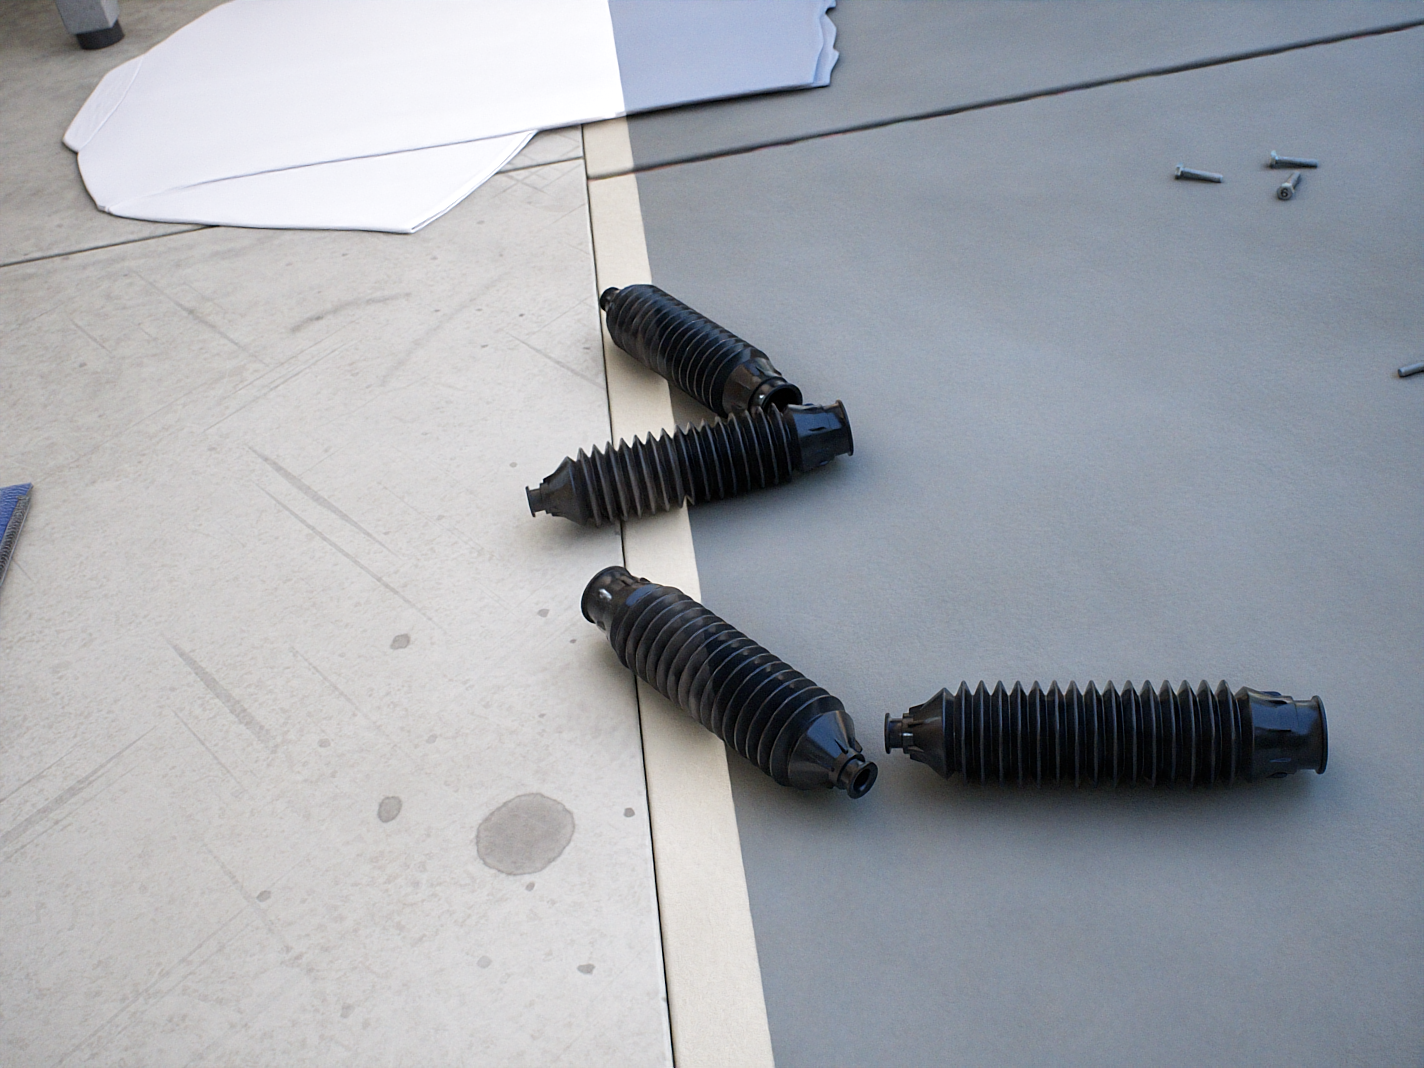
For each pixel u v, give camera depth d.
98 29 1.613
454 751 0.744
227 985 0.655
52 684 0.826
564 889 0.669
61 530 0.938
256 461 0.967
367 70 1.447
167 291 1.167
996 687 0.666
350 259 1.164
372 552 0.876
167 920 0.687
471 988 0.636
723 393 0.896
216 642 0.834
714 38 1.392
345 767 0.746
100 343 1.117
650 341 0.949
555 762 0.728
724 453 0.840
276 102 1.423
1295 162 1.065
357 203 1.232
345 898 0.682
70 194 1.337
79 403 1.055
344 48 1.507
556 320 1.049
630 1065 0.597
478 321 1.063
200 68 1.524
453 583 0.844
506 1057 0.608
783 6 1.424
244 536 0.906
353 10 1.589
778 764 0.673
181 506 0.940
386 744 0.754
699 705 0.709
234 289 1.153
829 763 0.664
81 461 0.996
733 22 1.411
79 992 0.663
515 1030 0.617
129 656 0.835
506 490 0.904
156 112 1.446
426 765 0.739
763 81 1.288
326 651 0.815
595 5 1.503
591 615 0.770
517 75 1.393
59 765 0.776
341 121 1.368
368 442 0.965
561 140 1.277
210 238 1.228
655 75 1.342
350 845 0.706
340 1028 0.630
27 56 1.641
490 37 1.468
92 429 1.025
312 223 1.212
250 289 1.150
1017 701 0.654
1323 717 0.633
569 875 0.674
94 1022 0.650
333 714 0.776
